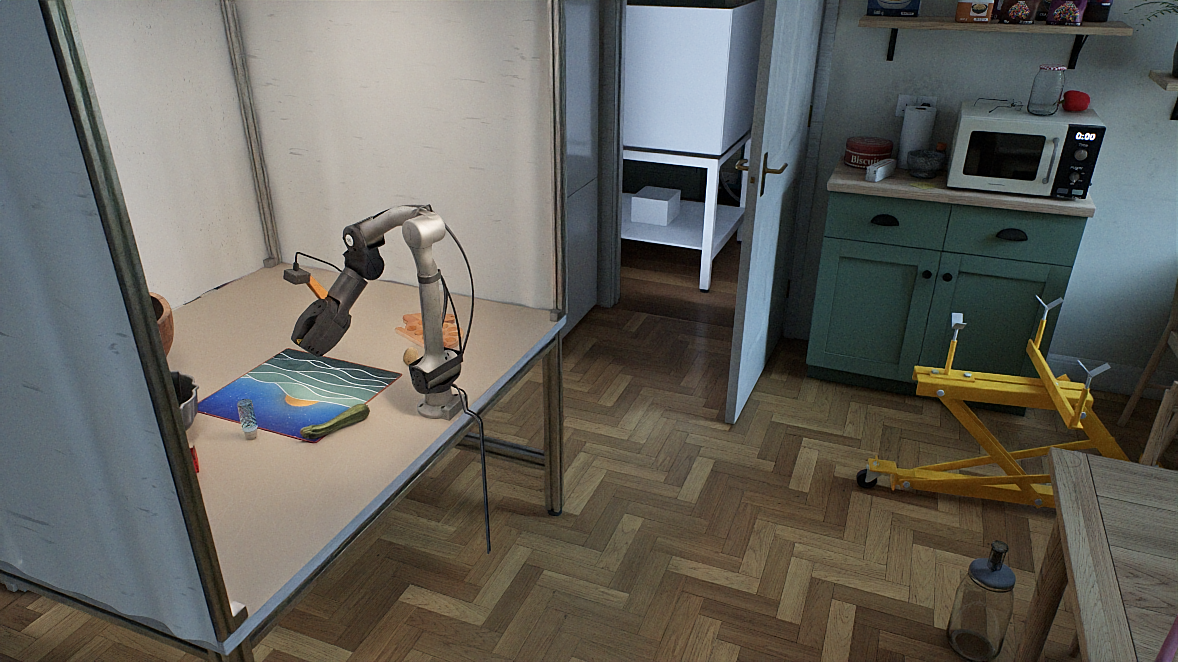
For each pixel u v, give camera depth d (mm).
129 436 1183
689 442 3175
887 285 3279
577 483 2940
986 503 2849
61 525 1378
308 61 2472
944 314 3235
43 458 1308
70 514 1347
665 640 2300
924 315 3266
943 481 2798
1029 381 2648
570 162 3612
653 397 3476
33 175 1026
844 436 3215
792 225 3672
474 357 2236
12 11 926
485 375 2147
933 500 2862
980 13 2944
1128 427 3283
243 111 2602
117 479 1257
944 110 3321
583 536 2687
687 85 4016
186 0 2365
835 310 3403
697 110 4047
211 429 1917
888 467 2866
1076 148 2855
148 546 1286
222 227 2632
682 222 4783
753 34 4267
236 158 2627
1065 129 2843
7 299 1156
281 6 2435
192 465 1222
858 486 2931
